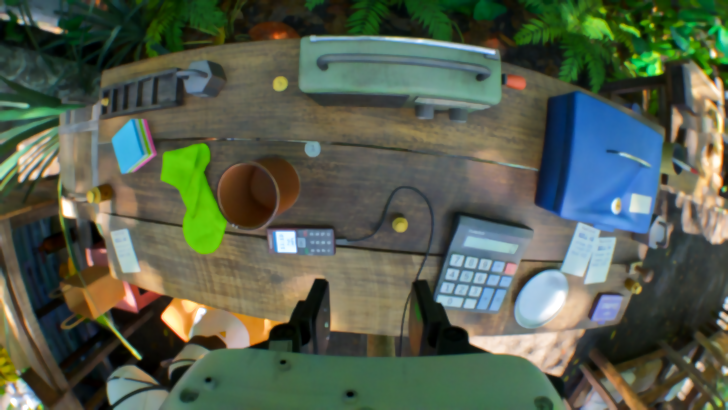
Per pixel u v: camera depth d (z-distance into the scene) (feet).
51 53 2.287
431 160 1.366
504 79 0.891
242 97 1.358
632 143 0.963
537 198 1.322
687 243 3.585
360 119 1.348
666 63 1.368
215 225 1.513
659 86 1.654
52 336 3.754
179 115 1.402
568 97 1.022
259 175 1.418
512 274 1.411
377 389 0.183
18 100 1.662
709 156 1.393
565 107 1.059
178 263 1.622
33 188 2.649
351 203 1.446
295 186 1.345
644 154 0.963
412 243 1.470
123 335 3.896
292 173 1.339
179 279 1.651
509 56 3.361
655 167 0.966
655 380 3.836
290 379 0.193
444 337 0.320
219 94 1.361
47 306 3.588
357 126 1.357
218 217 1.482
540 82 1.209
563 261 1.447
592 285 1.444
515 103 1.255
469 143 1.329
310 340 0.342
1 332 1.618
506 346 4.455
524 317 1.511
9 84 0.895
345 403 0.169
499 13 3.055
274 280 1.582
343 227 1.478
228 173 1.124
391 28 3.433
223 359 0.210
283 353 0.224
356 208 1.450
